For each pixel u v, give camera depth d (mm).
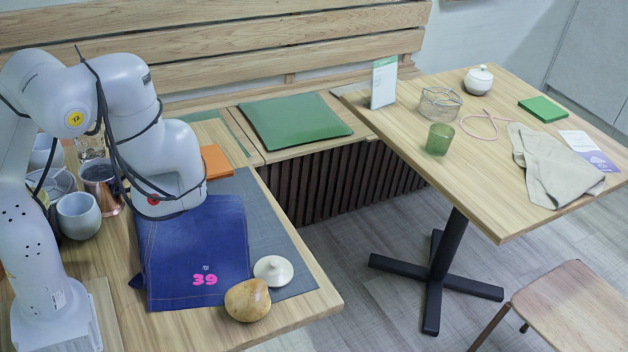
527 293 1416
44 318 761
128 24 1652
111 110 674
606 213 2458
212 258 1017
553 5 2777
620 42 2674
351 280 1969
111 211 1084
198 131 1365
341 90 2143
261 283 915
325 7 1993
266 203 1169
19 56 654
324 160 1953
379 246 2126
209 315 924
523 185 1330
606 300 1421
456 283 1959
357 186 2164
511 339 1832
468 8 2460
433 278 1954
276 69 2057
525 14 2704
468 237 2226
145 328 889
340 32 2104
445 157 1392
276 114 1933
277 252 1056
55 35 1555
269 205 1165
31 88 613
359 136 1948
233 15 1819
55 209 1033
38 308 744
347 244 2116
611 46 2725
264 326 918
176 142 749
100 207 1066
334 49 2143
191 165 778
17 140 715
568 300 1409
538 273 2101
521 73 3023
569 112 1670
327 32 2071
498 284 2032
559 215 1272
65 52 1603
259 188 1208
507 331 1858
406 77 2370
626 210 2493
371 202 2309
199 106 1992
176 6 1696
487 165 1383
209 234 1054
